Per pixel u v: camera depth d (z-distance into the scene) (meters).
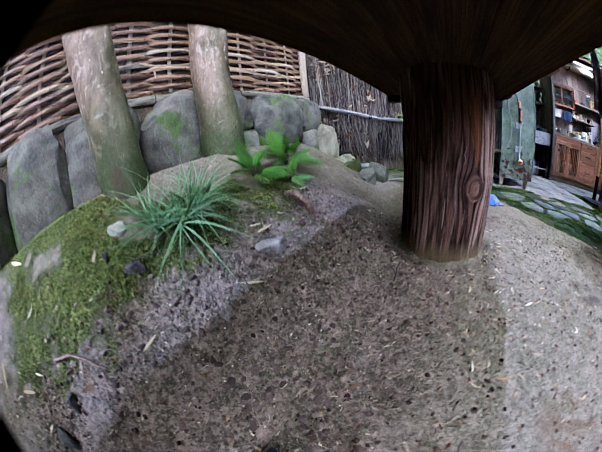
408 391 0.337
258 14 0.186
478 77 0.387
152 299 0.353
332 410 0.326
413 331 0.468
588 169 1.636
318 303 0.527
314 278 0.583
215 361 0.335
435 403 0.299
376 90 1.970
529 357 0.313
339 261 0.670
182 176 0.631
